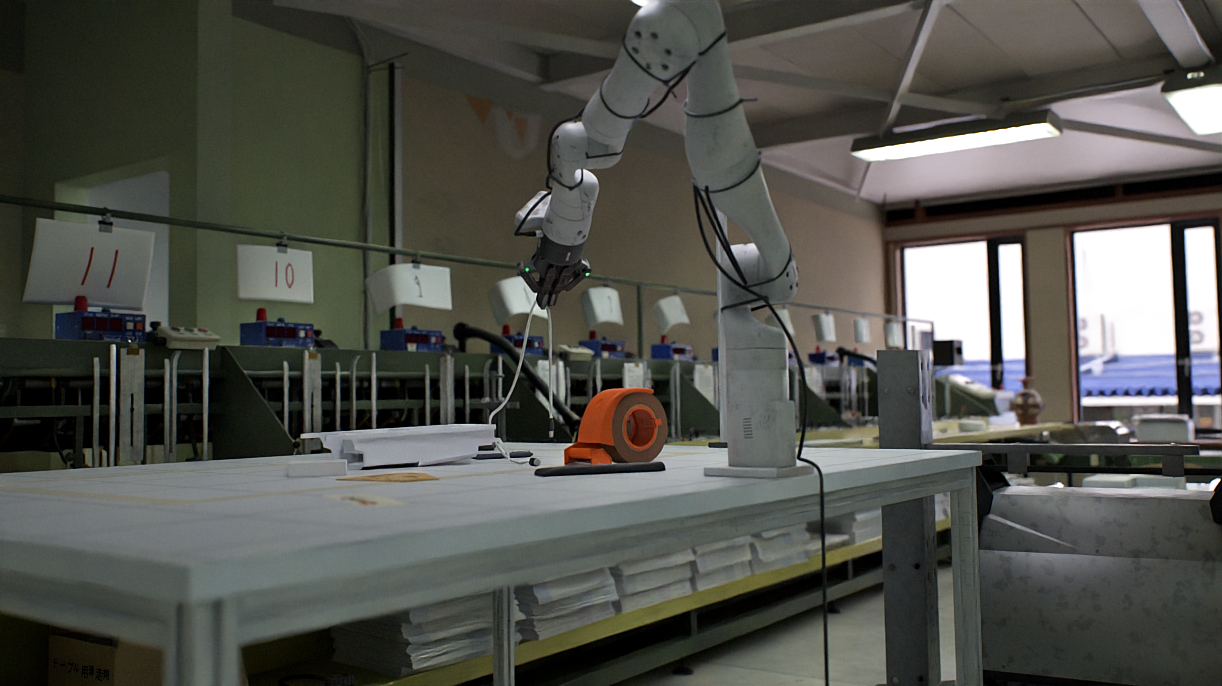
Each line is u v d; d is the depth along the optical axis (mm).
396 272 4235
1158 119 7888
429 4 5587
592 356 5266
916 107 7529
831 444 5392
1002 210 10115
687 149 1492
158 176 7215
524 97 6347
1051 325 9823
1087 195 9821
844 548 5179
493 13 5732
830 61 6653
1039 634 2594
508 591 2916
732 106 1441
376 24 5372
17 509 1271
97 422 3033
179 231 4622
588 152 1628
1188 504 2475
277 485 1574
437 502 1277
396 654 2929
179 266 4612
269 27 4909
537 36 5422
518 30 5373
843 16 5316
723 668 4189
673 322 5756
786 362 1624
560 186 1681
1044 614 2590
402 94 5540
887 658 2790
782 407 1606
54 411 2947
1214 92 6284
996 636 2641
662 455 2204
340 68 5218
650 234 7341
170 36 4715
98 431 3034
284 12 4980
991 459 2903
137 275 3379
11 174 5357
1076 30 6149
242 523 1087
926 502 2861
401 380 4075
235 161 4717
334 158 5162
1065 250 9778
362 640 3008
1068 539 2578
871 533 5474
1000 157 8955
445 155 5774
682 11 1339
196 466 2077
